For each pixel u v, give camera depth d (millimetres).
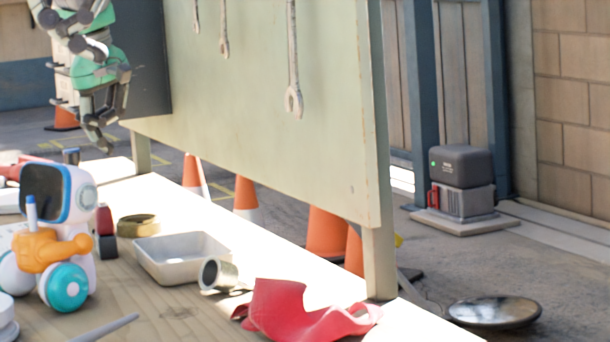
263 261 1610
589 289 3964
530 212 5131
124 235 1802
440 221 4981
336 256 4572
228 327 1333
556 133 5105
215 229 1818
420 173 5297
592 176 4914
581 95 4897
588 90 4852
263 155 1616
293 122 1500
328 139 1407
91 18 1028
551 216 5029
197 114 1864
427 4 5167
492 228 4860
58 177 1434
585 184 4957
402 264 4468
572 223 4878
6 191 2152
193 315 1387
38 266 1440
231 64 1685
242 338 1291
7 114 10095
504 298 3635
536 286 4051
